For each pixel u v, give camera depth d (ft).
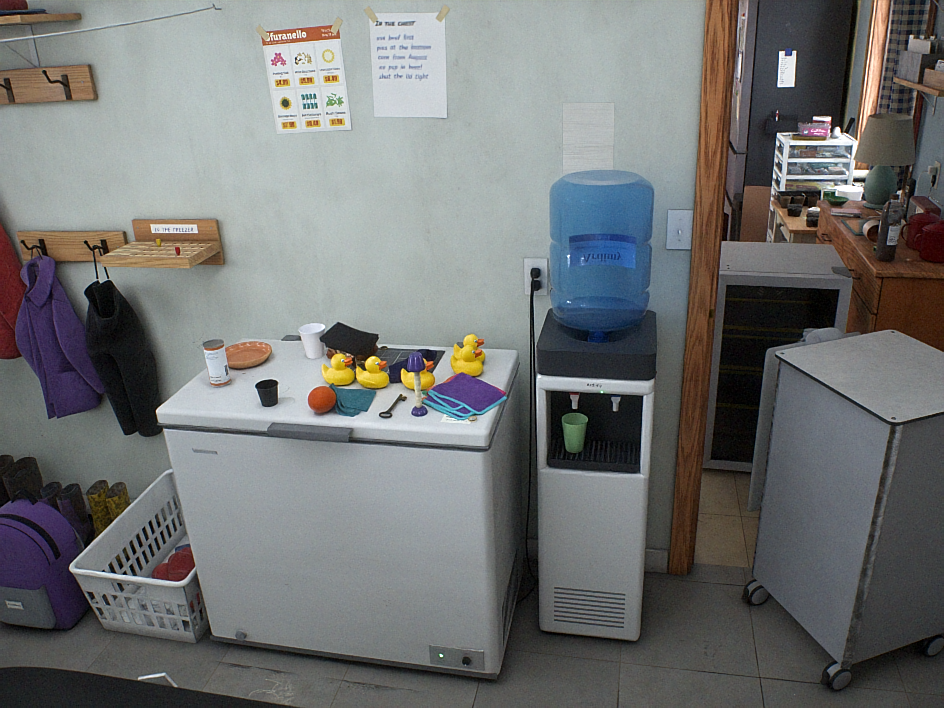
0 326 8.893
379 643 7.451
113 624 8.187
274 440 6.734
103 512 9.346
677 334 7.626
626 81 6.798
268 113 7.591
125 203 8.322
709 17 6.412
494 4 6.769
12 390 9.742
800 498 7.214
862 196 14.603
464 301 7.957
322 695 7.352
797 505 7.272
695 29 6.516
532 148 7.202
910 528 6.515
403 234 7.804
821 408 6.745
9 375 9.652
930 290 9.317
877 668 7.300
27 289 8.728
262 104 7.567
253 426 6.705
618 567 7.396
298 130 7.595
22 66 7.930
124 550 9.298
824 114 16.707
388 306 8.158
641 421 7.161
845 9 15.820
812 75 16.452
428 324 8.145
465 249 7.732
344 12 7.058
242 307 8.534
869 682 7.154
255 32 7.298
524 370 8.127
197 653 7.906
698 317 7.461
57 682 2.363
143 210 8.310
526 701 7.188
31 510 8.017
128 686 2.358
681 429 7.967
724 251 10.317
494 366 7.372
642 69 6.731
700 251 7.206
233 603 7.653
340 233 7.941
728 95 6.669
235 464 6.934
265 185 7.901
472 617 7.072
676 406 7.932
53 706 2.218
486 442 6.290
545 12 6.709
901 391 6.359
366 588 7.199
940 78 9.932
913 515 6.462
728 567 8.765
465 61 7.014
